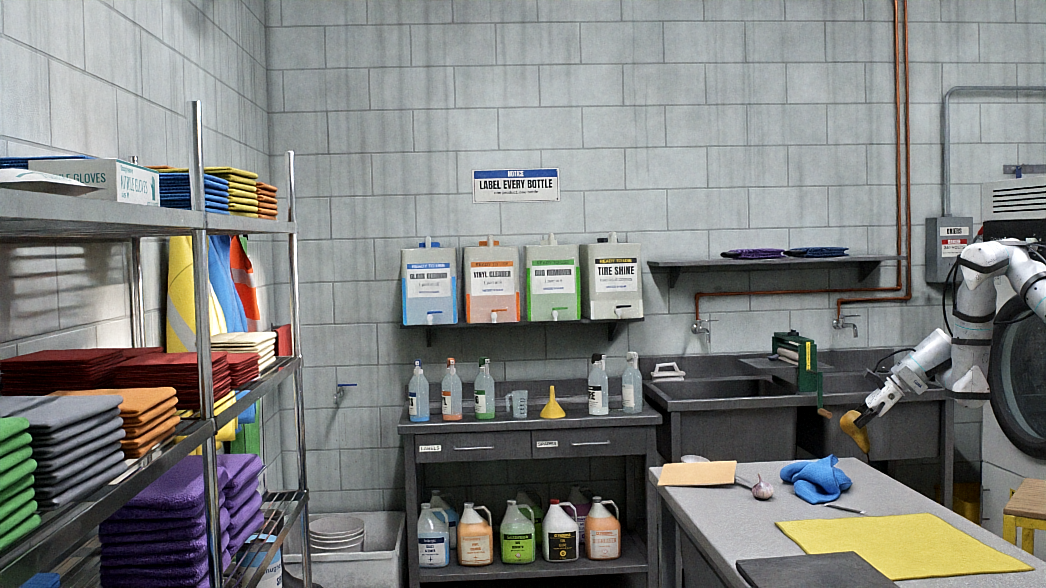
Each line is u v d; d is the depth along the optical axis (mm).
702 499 2400
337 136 4327
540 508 4239
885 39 4457
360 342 4383
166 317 2663
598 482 4487
